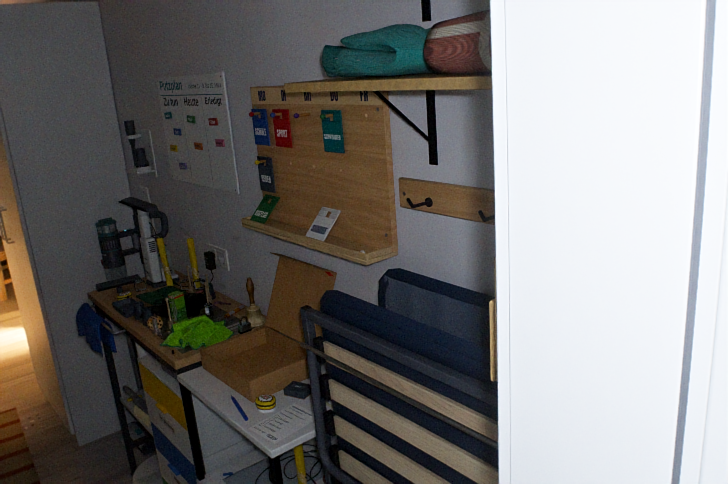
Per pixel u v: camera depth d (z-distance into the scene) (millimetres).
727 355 308
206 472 2066
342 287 1776
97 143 2863
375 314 1192
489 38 829
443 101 1317
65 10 2678
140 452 2963
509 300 399
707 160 295
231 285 2353
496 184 391
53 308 2860
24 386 3694
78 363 2975
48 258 2810
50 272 2826
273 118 1773
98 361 3036
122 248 3020
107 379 3079
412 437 1187
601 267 342
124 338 3101
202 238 2462
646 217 315
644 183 311
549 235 363
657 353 327
